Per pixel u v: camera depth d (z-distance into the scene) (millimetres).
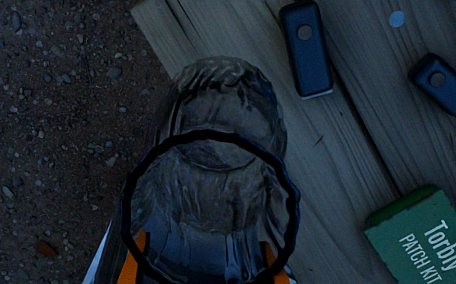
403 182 612
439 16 547
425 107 580
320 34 528
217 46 573
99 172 1489
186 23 567
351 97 583
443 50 558
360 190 619
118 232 1205
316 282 666
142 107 1415
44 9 1342
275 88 584
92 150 1464
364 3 547
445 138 590
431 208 589
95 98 1413
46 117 1445
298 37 526
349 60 568
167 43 576
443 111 580
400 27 553
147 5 563
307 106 589
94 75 1392
